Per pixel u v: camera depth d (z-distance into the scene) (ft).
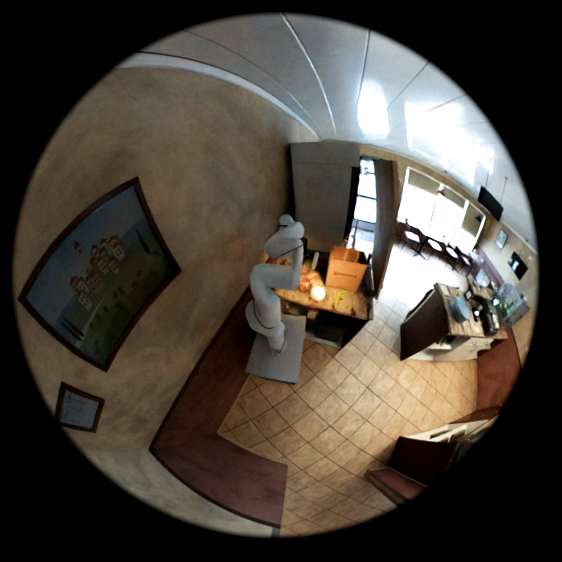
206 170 1.385
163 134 0.629
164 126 0.568
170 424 1.090
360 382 3.656
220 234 2.017
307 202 4.065
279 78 0.743
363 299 3.011
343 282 3.175
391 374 3.447
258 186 2.555
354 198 3.322
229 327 2.743
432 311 2.760
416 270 7.017
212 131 1.126
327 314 5.426
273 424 3.022
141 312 1.013
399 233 9.567
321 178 3.337
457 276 5.498
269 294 1.590
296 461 1.715
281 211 3.909
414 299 5.555
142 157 0.597
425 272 6.716
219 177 1.627
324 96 1.317
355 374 3.941
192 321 1.806
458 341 1.629
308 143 2.698
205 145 1.172
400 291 6.159
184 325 1.667
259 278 1.537
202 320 2.003
